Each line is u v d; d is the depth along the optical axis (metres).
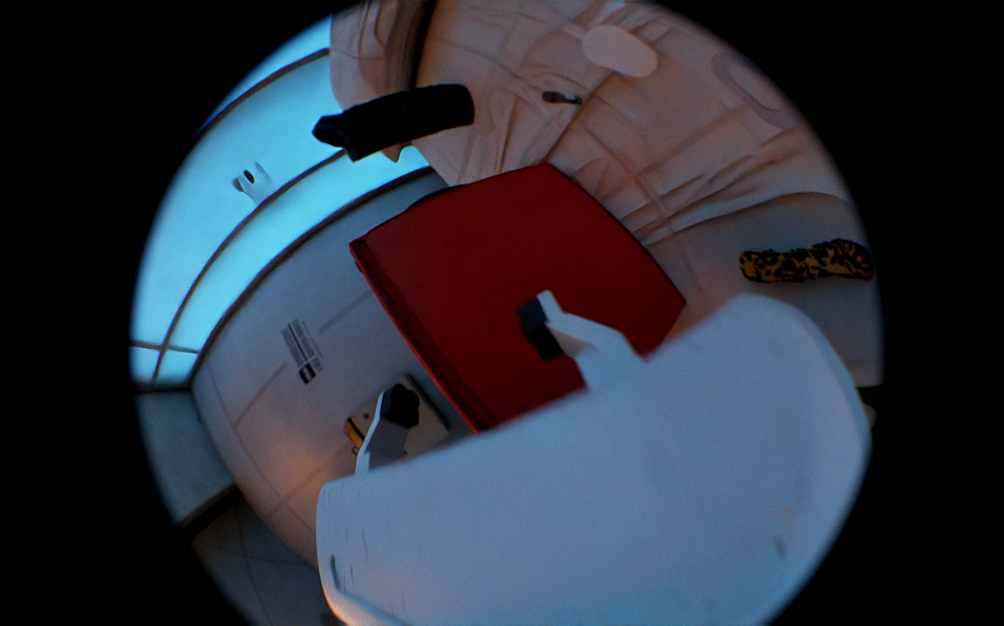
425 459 0.054
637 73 0.068
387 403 0.095
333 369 0.969
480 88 0.177
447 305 0.150
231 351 0.688
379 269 0.148
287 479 0.780
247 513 0.681
